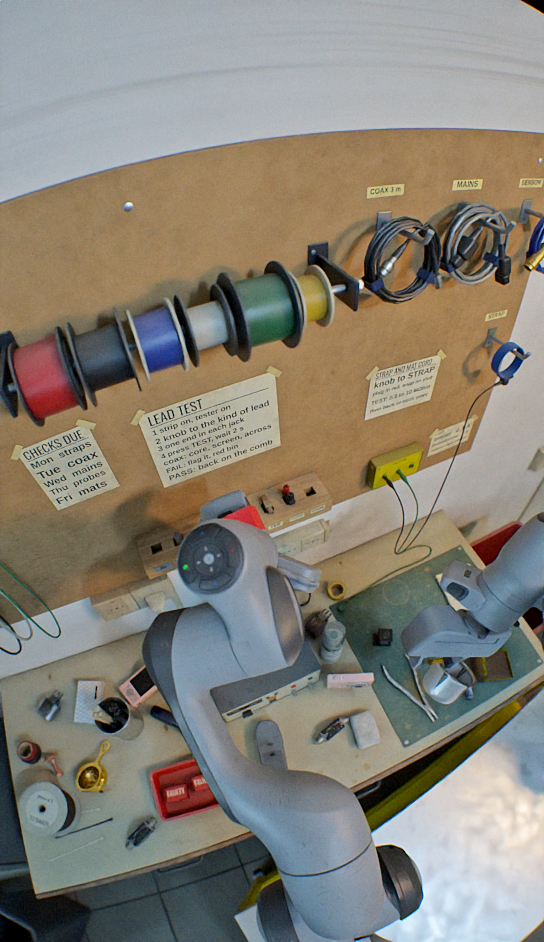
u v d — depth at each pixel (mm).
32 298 429
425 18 340
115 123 348
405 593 1083
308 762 860
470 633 610
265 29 320
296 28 326
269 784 417
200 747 439
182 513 785
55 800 771
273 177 428
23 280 411
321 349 634
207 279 494
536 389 980
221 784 422
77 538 728
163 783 849
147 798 831
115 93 327
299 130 411
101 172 369
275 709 940
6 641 904
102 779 840
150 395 583
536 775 910
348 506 1020
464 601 592
